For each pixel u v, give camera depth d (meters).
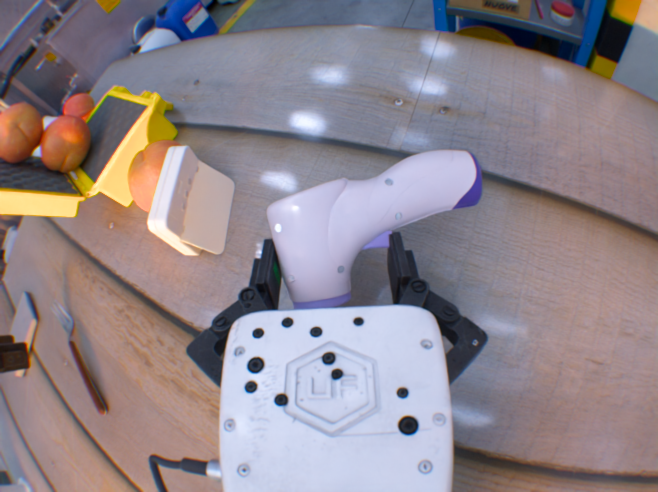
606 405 0.171
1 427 0.353
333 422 0.109
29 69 1.317
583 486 0.151
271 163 0.328
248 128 0.356
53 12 1.170
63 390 0.318
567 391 0.188
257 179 0.325
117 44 1.460
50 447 0.295
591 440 0.165
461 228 0.255
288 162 0.322
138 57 0.564
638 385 0.164
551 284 0.219
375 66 0.339
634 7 0.327
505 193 0.253
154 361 0.290
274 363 0.129
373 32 0.364
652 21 0.324
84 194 0.309
